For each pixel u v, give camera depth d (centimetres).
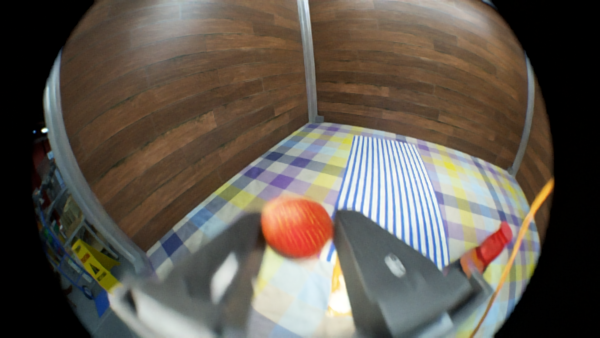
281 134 71.8
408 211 33.0
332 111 84.4
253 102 52.5
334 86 75.6
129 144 22.5
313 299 21.4
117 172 20.8
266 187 47.4
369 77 63.5
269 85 56.6
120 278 66.7
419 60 44.9
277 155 62.6
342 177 47.7
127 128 21.2
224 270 5.2
